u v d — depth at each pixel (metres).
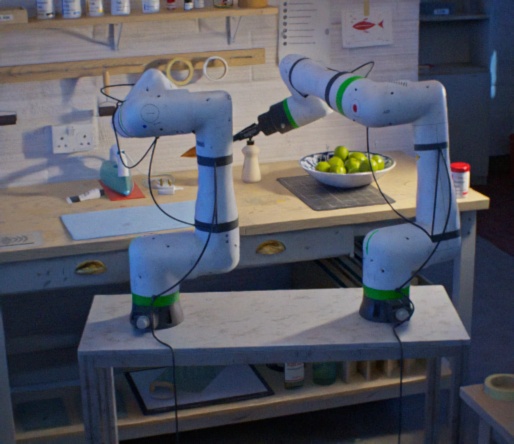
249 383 3.872
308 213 3.606
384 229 3.040
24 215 3.655
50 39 3.904
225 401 3.747
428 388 3.383
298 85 3.273
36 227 3.523
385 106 2.954
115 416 3.414
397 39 4.287
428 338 2.940
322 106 3.388
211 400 3.751
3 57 3.873
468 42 7.133
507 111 7.384
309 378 3.928
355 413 4.129
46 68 3.905
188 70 4.083
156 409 3.692
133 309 3.075
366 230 3.681
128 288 4.265
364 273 3.068
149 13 3.834
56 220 3.592
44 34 3.892
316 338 2.959
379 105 2.946
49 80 3.946
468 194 3.784
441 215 3.074
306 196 3.790
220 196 2.996
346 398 3.843
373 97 2.949
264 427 4.039
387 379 3.903
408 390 3.909
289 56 3.345
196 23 4.042
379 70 4.304
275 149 4.275
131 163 4.124
